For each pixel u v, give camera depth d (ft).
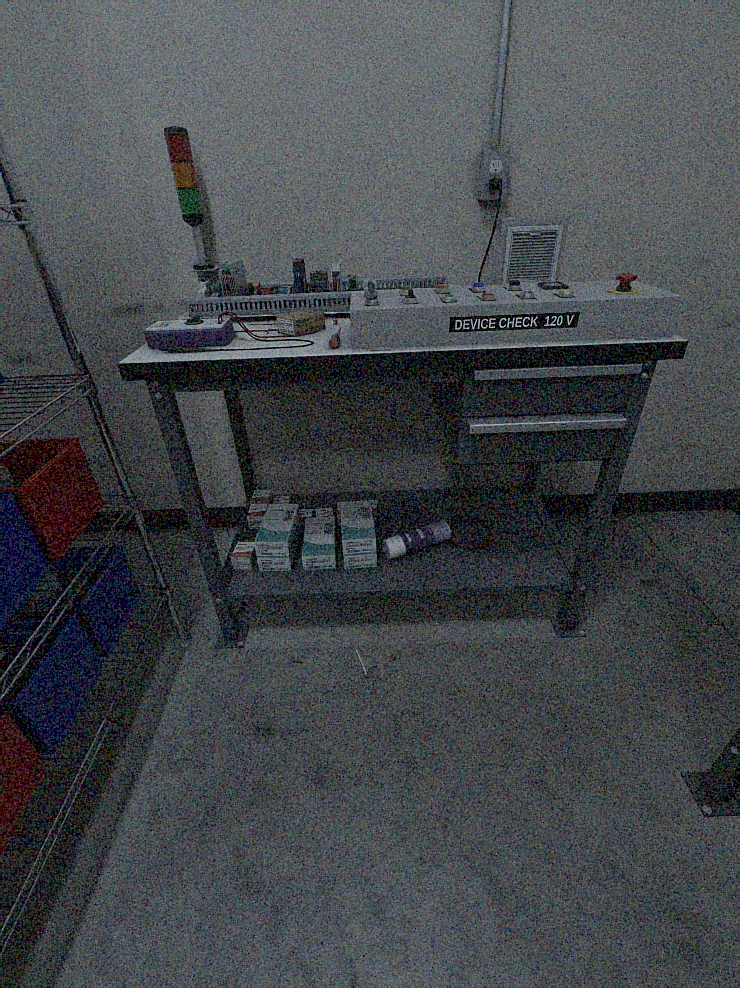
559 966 2.718
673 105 4.049
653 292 3.141
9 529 2.738
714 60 3.893
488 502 5.591
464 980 2.684
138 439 5.745
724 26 3.781
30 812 3.515
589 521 4.079
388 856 3.198
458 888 3.038
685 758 3.665
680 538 5.906
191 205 4.127
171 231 4.534
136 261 4.674
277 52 3.842
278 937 2.870
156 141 4.153
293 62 3.876
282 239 4.580
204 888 3.088
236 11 3.709
